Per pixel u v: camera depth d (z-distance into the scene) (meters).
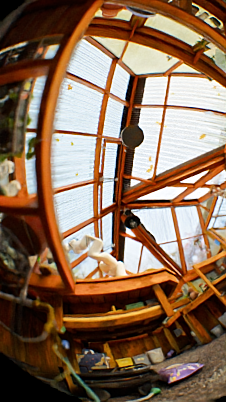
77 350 0.743
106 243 2.452
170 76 1.585
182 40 0.775
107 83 1.346
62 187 1.237
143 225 2.557
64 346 0.152
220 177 2.279
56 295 0.436
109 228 2.428
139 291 0.803
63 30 0.179
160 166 2.045
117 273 0.911
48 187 0.349
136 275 0.716
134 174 2.259
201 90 1.523
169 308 0.519
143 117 1.980
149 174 2.148
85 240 0.913
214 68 1.036
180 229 2.845
